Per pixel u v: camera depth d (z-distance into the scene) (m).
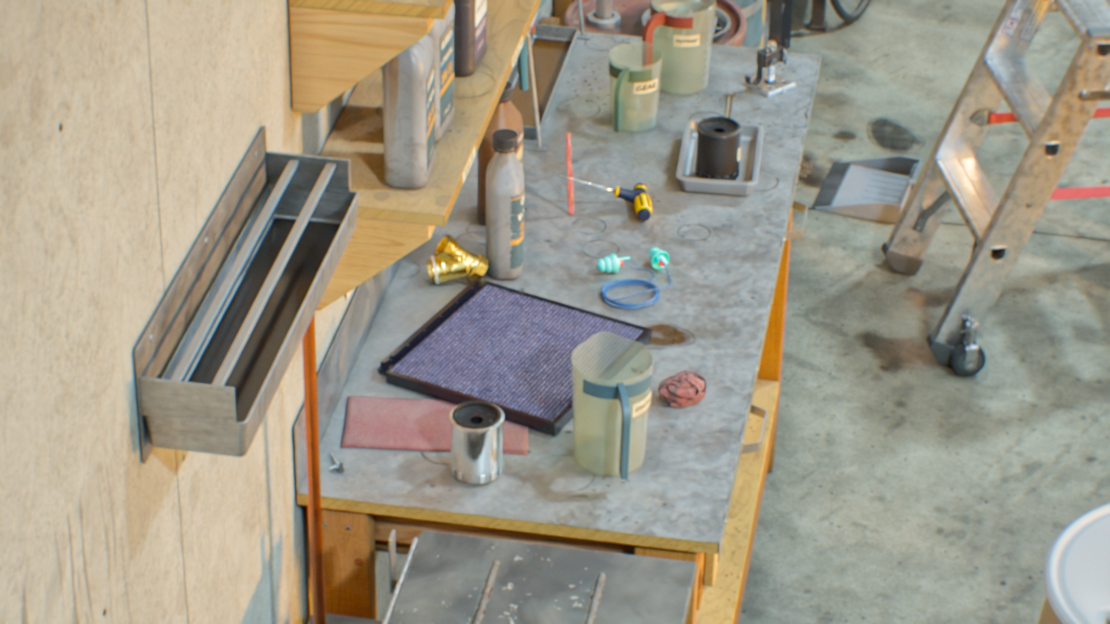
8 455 2.575
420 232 3.596
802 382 5.719
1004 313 5.971
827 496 5.366
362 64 3.480
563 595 3.588
